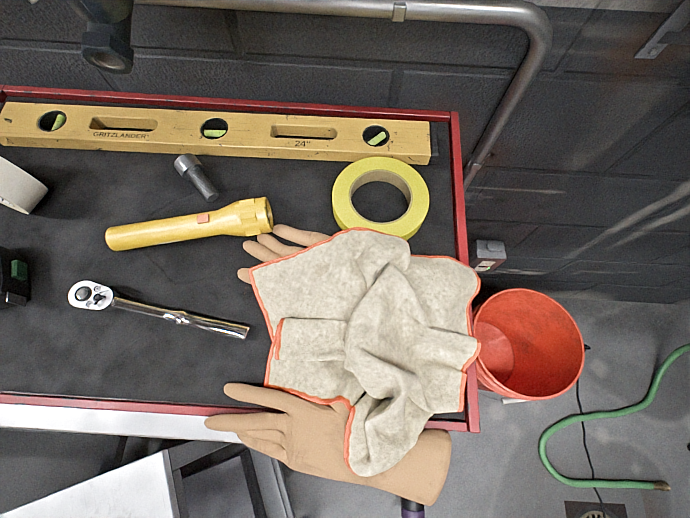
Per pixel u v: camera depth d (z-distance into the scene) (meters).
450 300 0.378
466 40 0.417
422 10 0.364
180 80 0.494
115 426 0.391
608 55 0.425
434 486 0.339
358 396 0.354
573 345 1.004
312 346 0.367
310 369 0.356
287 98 0.514
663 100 0.483
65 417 0.393
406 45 0.427
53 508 0.414
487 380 0.968
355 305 0.381
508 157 0.612
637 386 1.287
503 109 0.484
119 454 1.027
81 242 0.434
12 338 0.390
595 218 0.795
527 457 1.194
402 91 0.492
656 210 0.750
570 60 0.434
